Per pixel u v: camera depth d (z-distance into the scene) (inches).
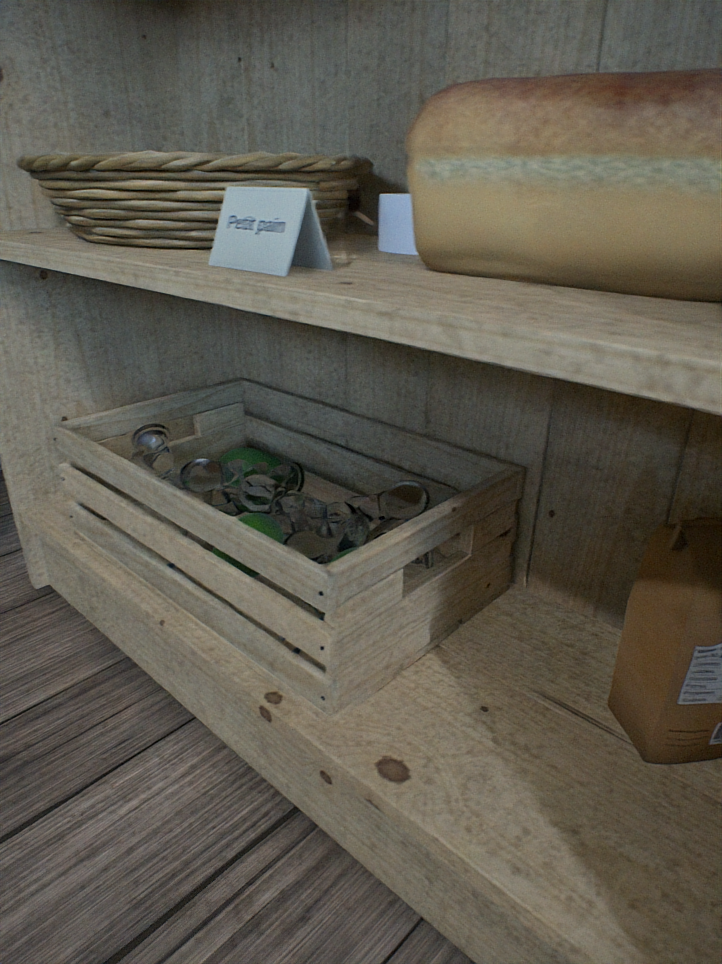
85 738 29.25
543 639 27.28
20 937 21.36
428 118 16.30
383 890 23.10
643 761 21.53
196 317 41.92
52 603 38.41
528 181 15.37
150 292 39.06
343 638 21.67
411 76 26.45
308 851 24.42
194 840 24.76
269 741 25.87
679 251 13.92
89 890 22.89
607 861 18.30
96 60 32.87
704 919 16.80
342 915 22.27
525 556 30.20
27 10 29.99
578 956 16.32
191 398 36.85
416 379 31.37
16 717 30.35
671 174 13.46
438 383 30.50
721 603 18.36
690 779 20.87
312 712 23.21
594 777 20.94
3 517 47.96
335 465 35.74
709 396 10.10
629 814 19.69
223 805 26.19
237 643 25.50
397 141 27.90
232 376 41.69
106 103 33.89
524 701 24.01
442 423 31.09
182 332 41.51
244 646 25.18
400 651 24.71
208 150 36.45
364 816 22.65
